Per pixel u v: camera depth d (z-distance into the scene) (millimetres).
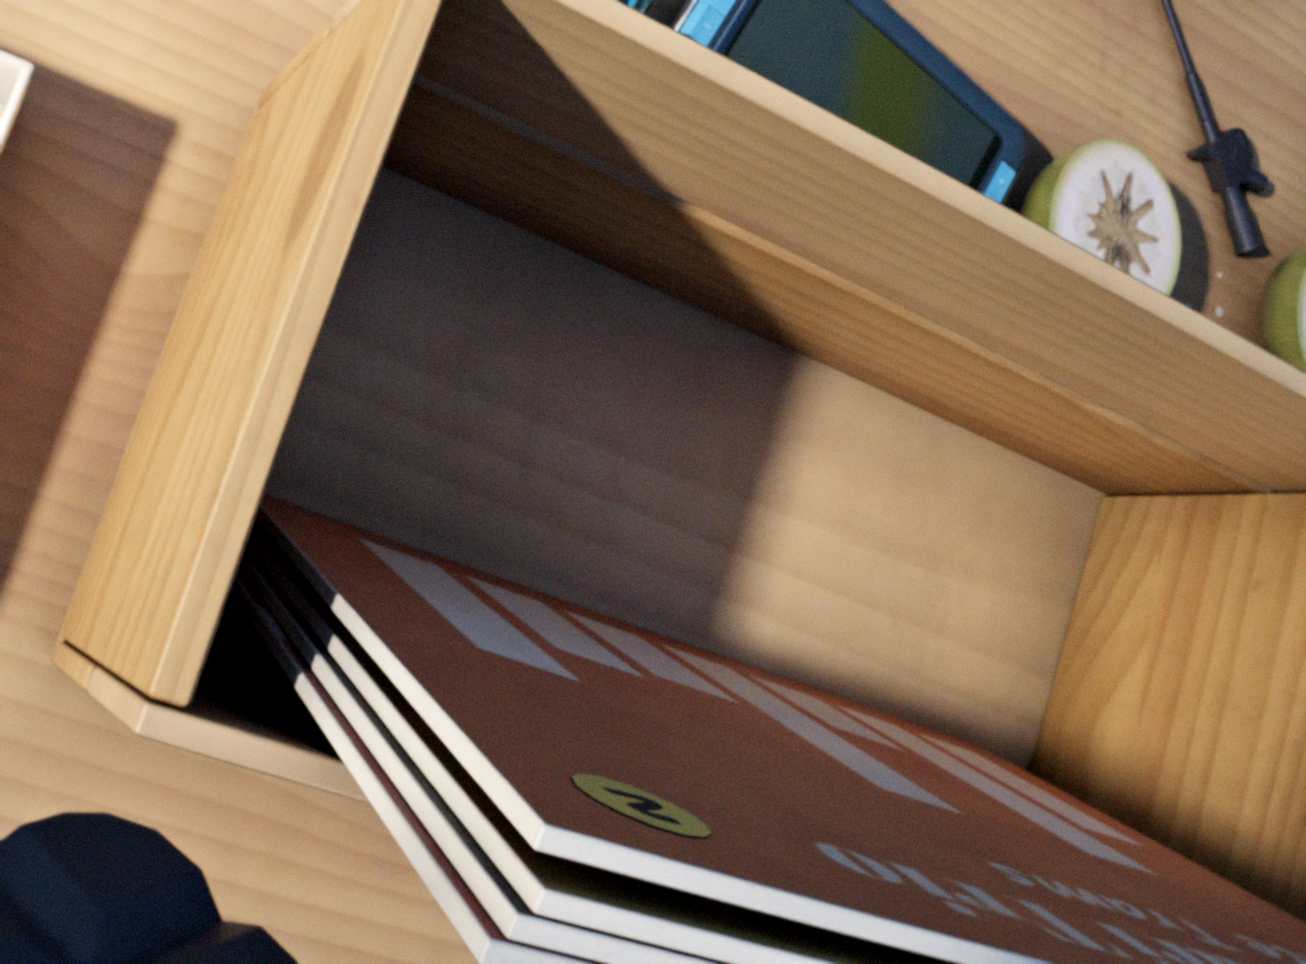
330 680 361
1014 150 640
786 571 614
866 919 263
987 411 614
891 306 533
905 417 639
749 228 497
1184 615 613
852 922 262
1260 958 375
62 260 514
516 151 493
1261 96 746
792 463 616
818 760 422
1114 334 487
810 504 619
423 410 553
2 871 76
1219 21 736
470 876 255
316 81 431
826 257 501
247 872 535
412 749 308
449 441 557
